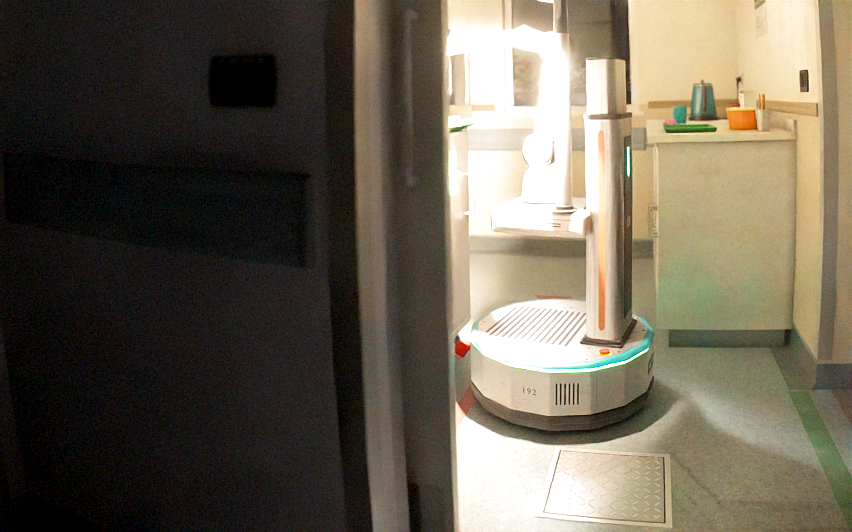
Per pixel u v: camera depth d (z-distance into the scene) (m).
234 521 0.945
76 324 1.062
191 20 1.017
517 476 1.502
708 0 3.834
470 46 2.236
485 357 1.825
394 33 1.121
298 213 0.915
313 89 0.944
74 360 1.061
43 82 1.115
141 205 0.999
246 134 0.972
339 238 0.915
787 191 2.275
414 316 1.078
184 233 0.974
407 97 1.057
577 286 3.247
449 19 4.274
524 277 3.451
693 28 3.848
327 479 0.902
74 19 1.099
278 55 0.965
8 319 1.123
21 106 1.132
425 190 1.088
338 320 0.909
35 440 1.092
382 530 0.903
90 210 1.033
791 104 2.332
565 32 1.879
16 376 1.112
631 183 1.984
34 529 1.082
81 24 1.093
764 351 2.214
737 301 2.294
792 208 2.265
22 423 1.105
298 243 0.915
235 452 0.950
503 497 1.405
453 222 2.266
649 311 2.791
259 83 0.955
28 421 1.099
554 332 1.950
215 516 0.956
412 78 1.107
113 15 1.069
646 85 3.904
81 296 1.060
